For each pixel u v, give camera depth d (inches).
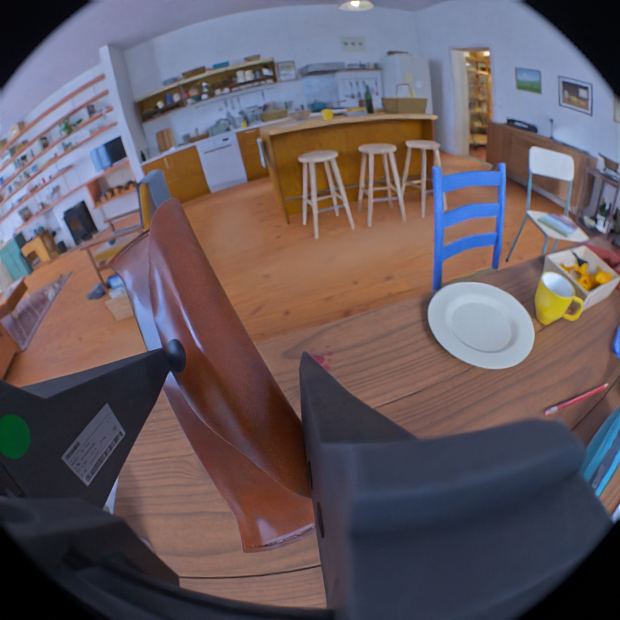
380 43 129.21
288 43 122.67
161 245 3.66
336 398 2.33
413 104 79.09
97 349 66.57
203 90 132.00
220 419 3.19
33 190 120.64
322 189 102.13
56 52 48.06
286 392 15.72
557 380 12.12
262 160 97.74
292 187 99.03
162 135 141.77
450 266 68.74
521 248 70.38
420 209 96.42
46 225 147.27
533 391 12.23
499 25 63.31
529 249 69.46
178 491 11.65
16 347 71.55
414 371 15.27
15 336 83.73
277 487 3.08
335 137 89.75
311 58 132.66
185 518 10.48
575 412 10.21
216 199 143.61
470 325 16.63
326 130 87.41
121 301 71.42
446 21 92.76
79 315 82.78
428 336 16.93
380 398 14.44
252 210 118.63
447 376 14.54
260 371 3.35
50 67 56.93
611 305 14.46
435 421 12.76
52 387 2.00
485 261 68.15
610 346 12.02
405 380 14.96
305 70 129.31
